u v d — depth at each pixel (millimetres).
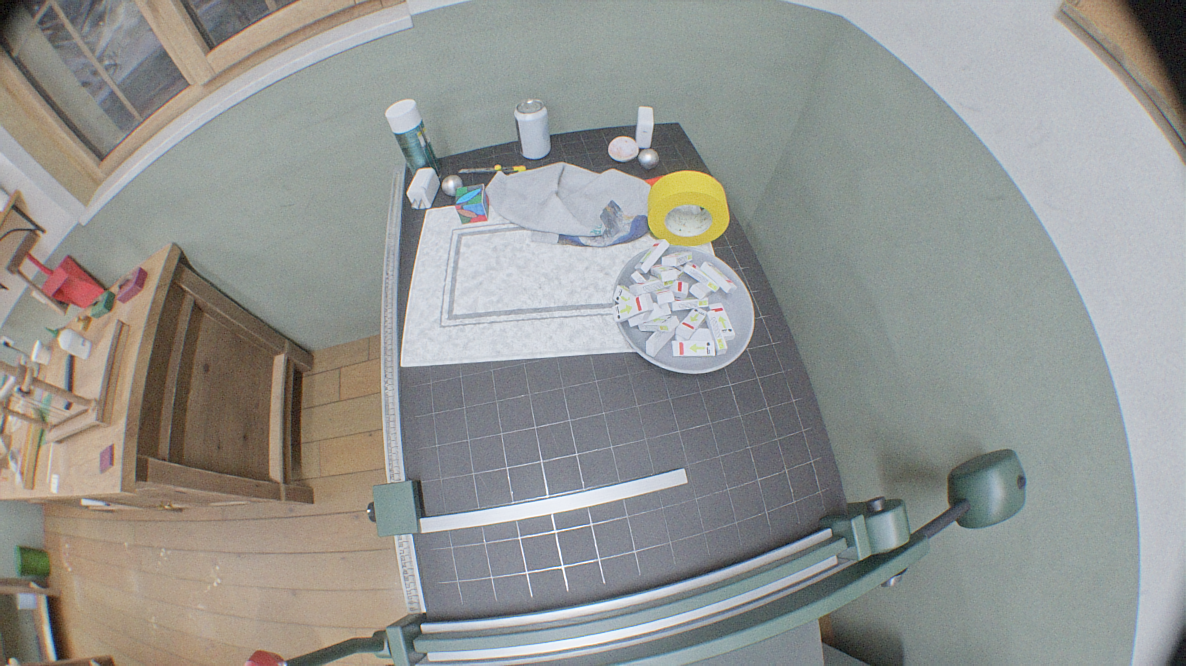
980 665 388
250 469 1050
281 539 1259
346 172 795
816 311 1069
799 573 421
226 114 504
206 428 878
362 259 1117
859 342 894
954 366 573
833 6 507
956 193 465
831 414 1076
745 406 541
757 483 500
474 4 503
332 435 1418
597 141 752
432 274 635
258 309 1161
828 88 699
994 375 465
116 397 542
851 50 562
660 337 523
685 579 460
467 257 644
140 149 494
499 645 380
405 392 566
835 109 711
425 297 619
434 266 641
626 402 550
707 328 569
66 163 344
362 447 1399
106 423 502
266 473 1132
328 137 683
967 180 427
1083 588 190
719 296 584
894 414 788
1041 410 352
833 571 419
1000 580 406
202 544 1226
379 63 564
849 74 609
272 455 1178
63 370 529
